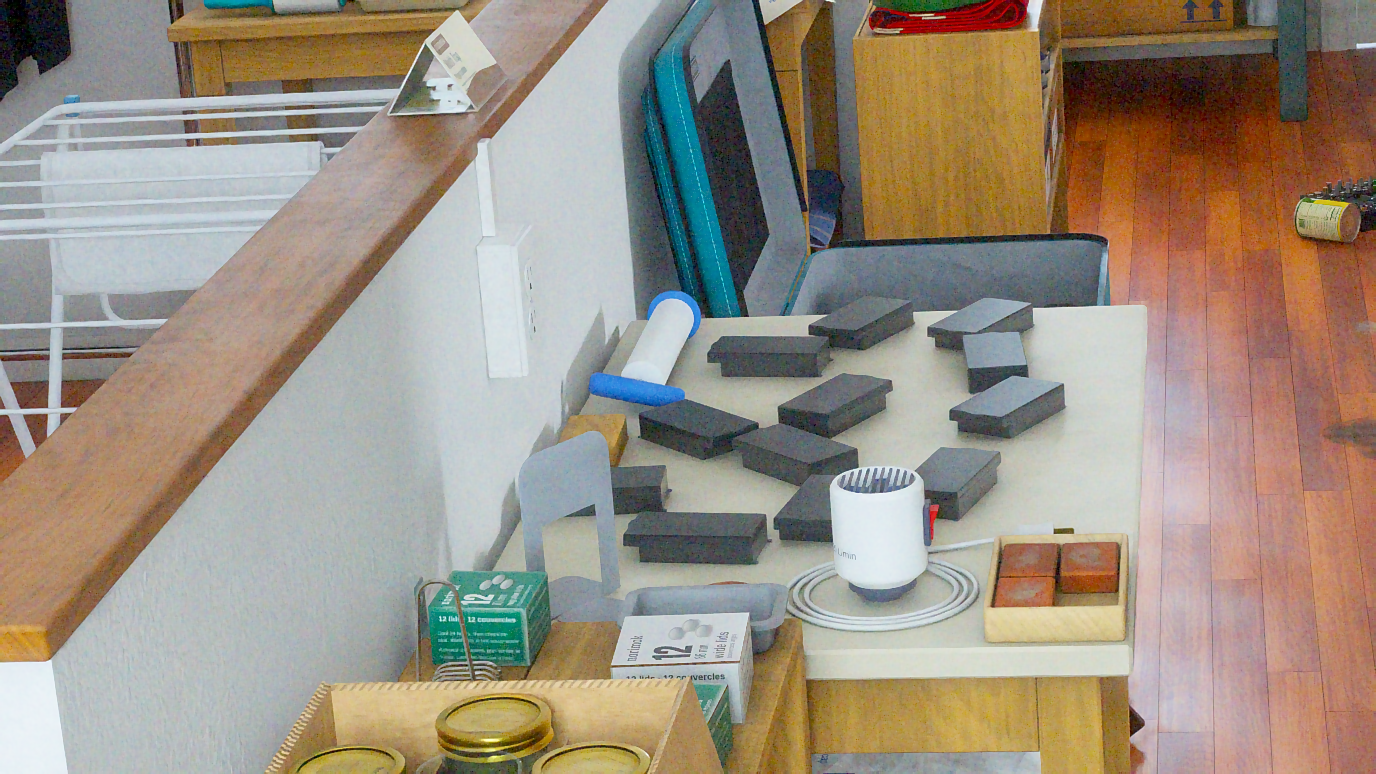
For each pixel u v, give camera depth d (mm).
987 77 5216
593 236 3244
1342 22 7794
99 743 1784
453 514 2620
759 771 2193
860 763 3162
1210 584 4593
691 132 3409
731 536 2658
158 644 1887
